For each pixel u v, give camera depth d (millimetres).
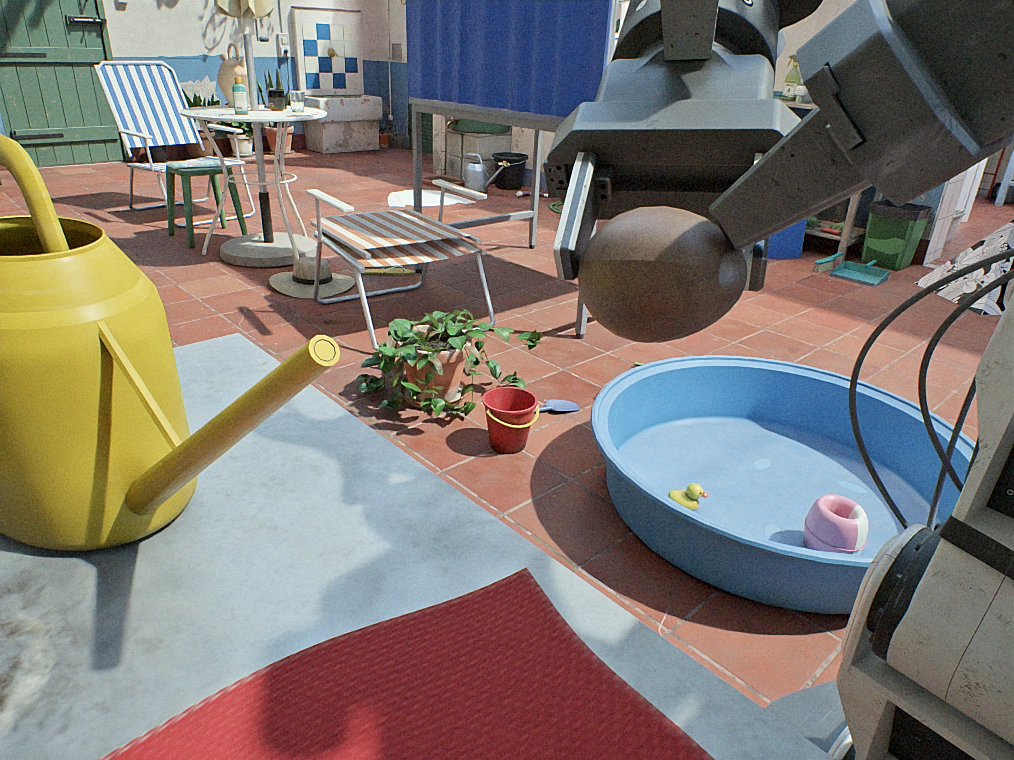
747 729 264
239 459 418
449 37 2820
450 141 5786
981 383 525
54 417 300
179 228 4090
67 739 248
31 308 289
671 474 1906
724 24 342
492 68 2681
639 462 1955
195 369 526
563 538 1647
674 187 339
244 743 249
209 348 562
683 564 1521
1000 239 3331
